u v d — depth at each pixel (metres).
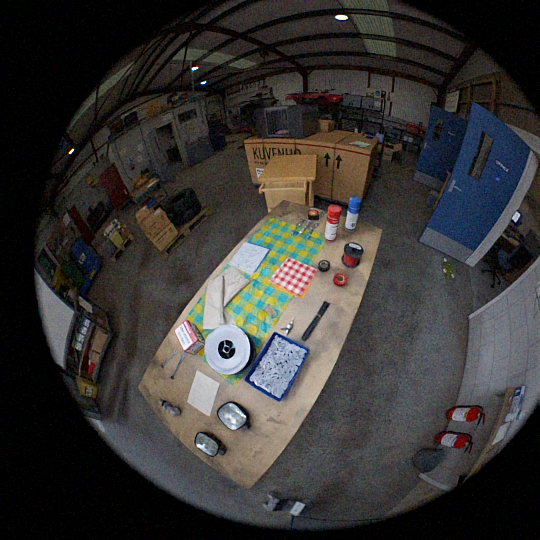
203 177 3.804
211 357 0.494
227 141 6.839
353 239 0.952
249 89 6.004
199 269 1.902
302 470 0.588
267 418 0.419
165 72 1.793
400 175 3.562
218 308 0.689
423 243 2.095
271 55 3.137
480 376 0.692
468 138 0.828
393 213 2.523
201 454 0.240
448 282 1.689
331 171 2.155
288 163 1.723
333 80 4.582
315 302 0.724
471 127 0.716
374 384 1.117
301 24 1.196
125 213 3.348
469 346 1.107
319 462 0.652
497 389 0.380
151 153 3.236
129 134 2.034
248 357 0.506
